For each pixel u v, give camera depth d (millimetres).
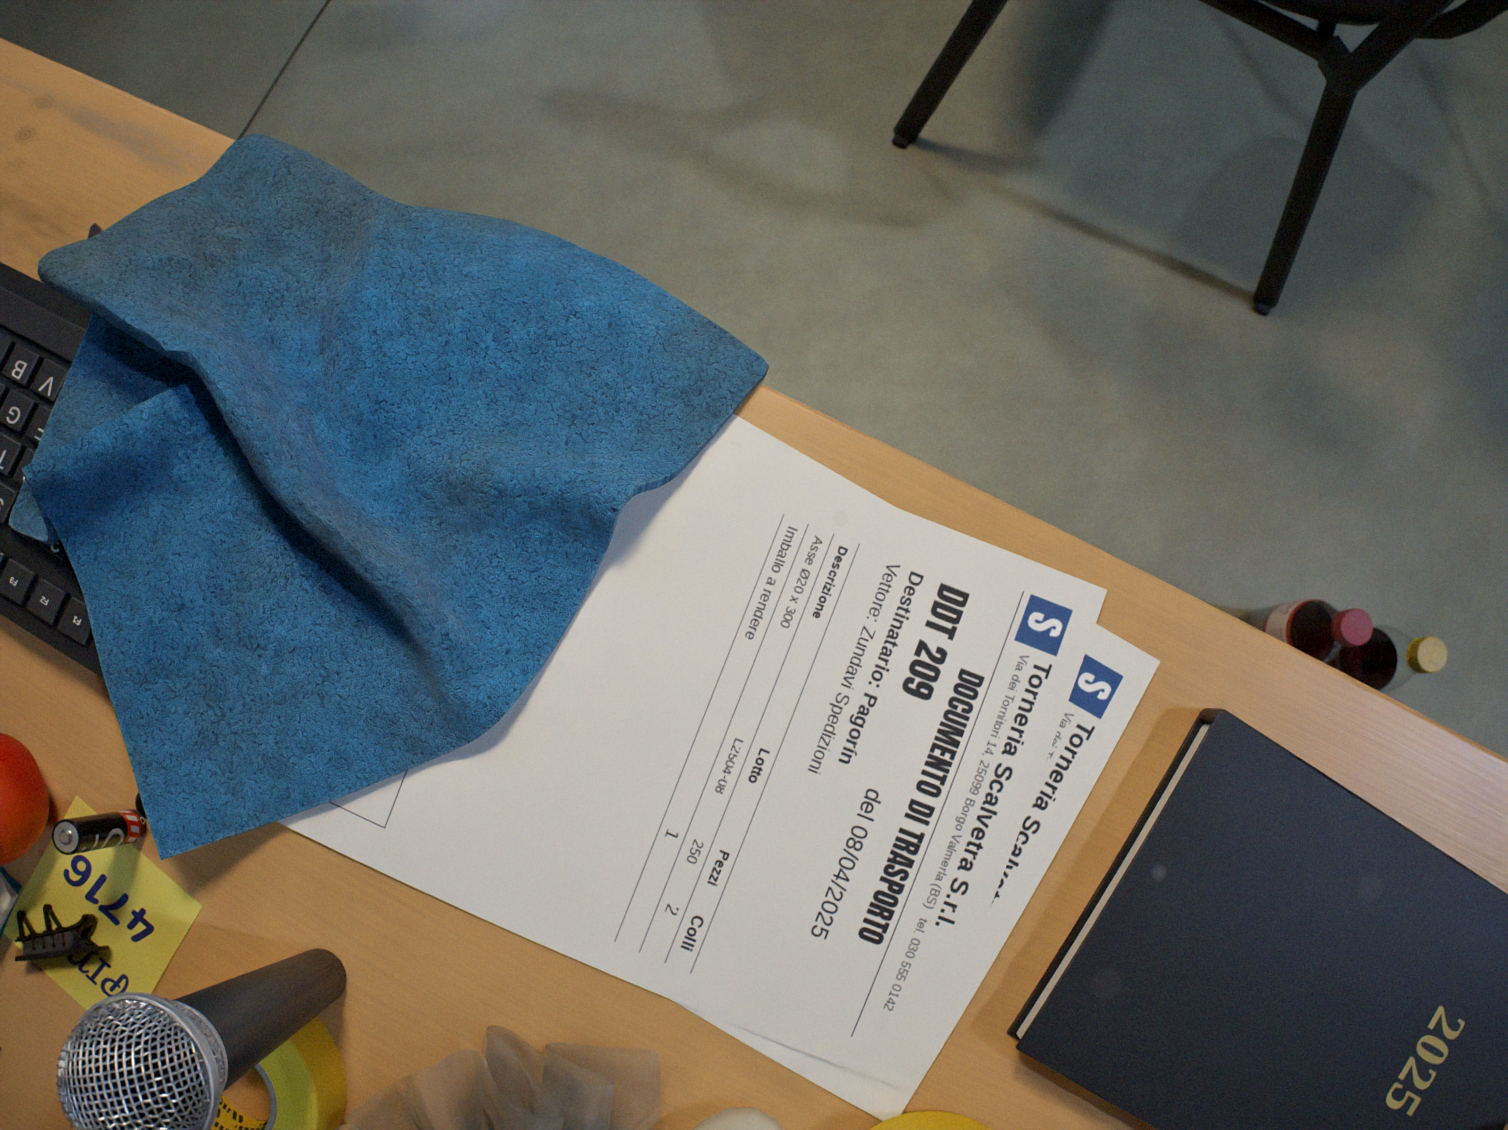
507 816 429
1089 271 1228
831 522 443
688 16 1280
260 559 435
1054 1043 395
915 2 1278
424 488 440
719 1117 401
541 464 433
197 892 427
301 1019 372
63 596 424
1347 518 1185
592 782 431
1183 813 406
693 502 445
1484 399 1202
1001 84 1262
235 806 420
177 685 421
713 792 429
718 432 450
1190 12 1274
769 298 1228
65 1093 266
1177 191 1240
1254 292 1222
